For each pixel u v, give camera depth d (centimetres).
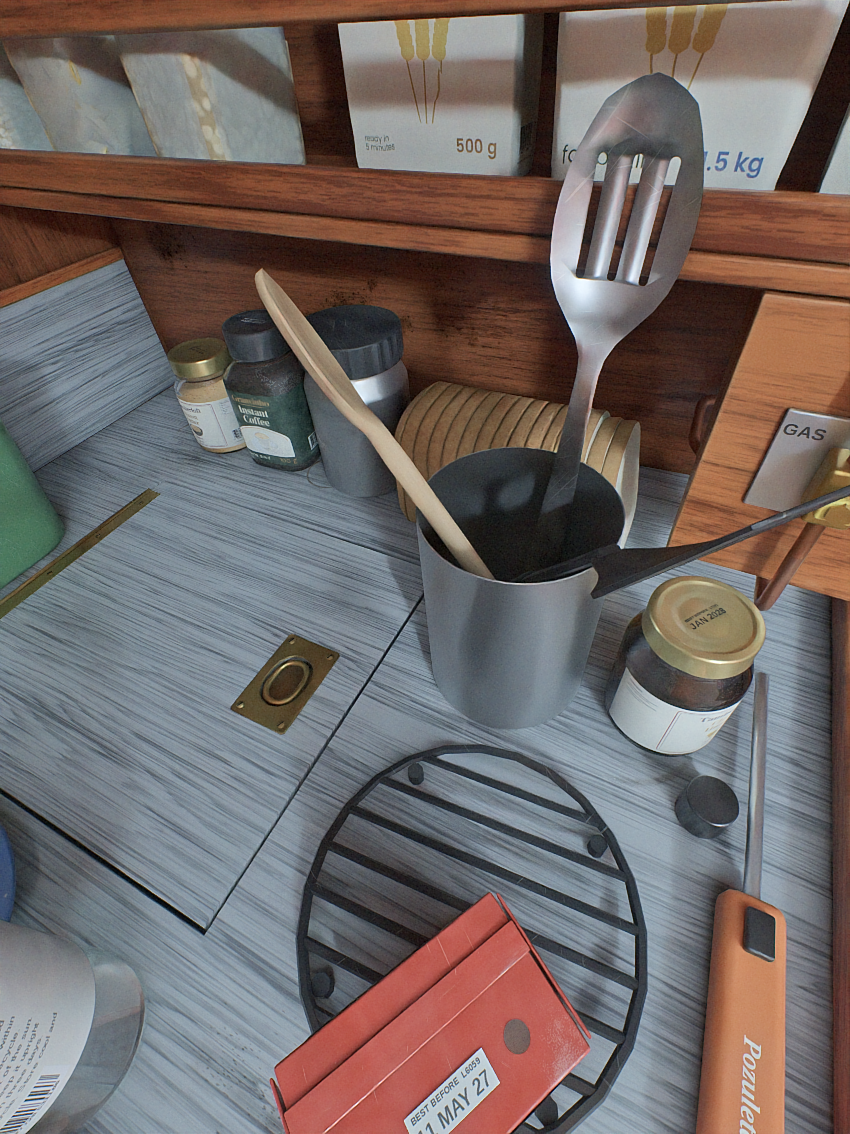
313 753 34.7
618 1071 22.8
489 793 32.5
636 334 45.8
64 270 54.6
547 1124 22.1
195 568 46.8
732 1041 22.9
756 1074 22.2
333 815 32.0
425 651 39.8
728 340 43.5
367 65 31.8
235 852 30.9
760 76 23.0
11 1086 17.9
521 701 32.2
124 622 43.0
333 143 44.1
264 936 28.0
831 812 30.9
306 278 53.8
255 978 26.8
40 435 57.5
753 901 26.4
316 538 48.7
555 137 28.1
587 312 25.5
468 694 33.2
